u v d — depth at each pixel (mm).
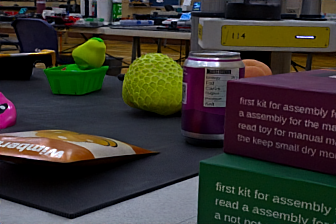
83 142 560
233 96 411
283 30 1565
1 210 476
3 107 785
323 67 8110
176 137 733
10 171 573
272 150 399
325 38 1573
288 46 1576
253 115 403
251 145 409
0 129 757
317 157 378
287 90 384
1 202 495
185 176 569
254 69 989
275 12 1602
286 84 395
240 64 672
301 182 364
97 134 741
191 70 668
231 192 393
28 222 452
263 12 1584
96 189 523
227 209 397
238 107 410
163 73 850
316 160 379
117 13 4464
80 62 1060
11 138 554
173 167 599
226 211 398
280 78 427
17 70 1355
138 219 463
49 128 769
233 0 1786
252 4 1579
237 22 1558
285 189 371
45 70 1034
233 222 397
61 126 783
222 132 677
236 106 411
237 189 390
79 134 591
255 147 407
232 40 1569
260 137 403
